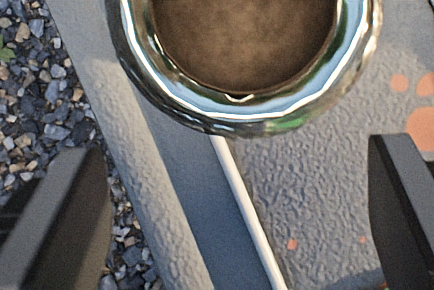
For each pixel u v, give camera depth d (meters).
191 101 0.157
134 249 1.025
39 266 0.082
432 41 0.270
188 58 0.228
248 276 0.273
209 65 0.231
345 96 0.271
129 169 0.273
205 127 0.163
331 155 0.271
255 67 0.232
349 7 0.158
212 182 0.272
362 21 0.156
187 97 0.157
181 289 0.273
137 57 0.157
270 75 0.227
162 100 0.161
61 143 1.022
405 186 0.093
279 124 0.160
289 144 0.271
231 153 0.272
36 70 1.027
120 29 0.159
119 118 0.273
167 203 0.273
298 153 0.271
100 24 0.272
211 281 0.274
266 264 0.267
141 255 1.024
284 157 0.272
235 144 0.272
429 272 0.077
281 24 0.237
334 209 0.272
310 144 0.271
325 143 0.271
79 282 0.099
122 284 1.027
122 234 1.024
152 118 0.272
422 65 0.270
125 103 0.272
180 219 0.273
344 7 0.159
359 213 0.271
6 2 1.020
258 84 0.225
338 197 0.271
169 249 0.273
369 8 0.157
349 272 0.272
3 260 0.084
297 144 0.271
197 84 0.160
